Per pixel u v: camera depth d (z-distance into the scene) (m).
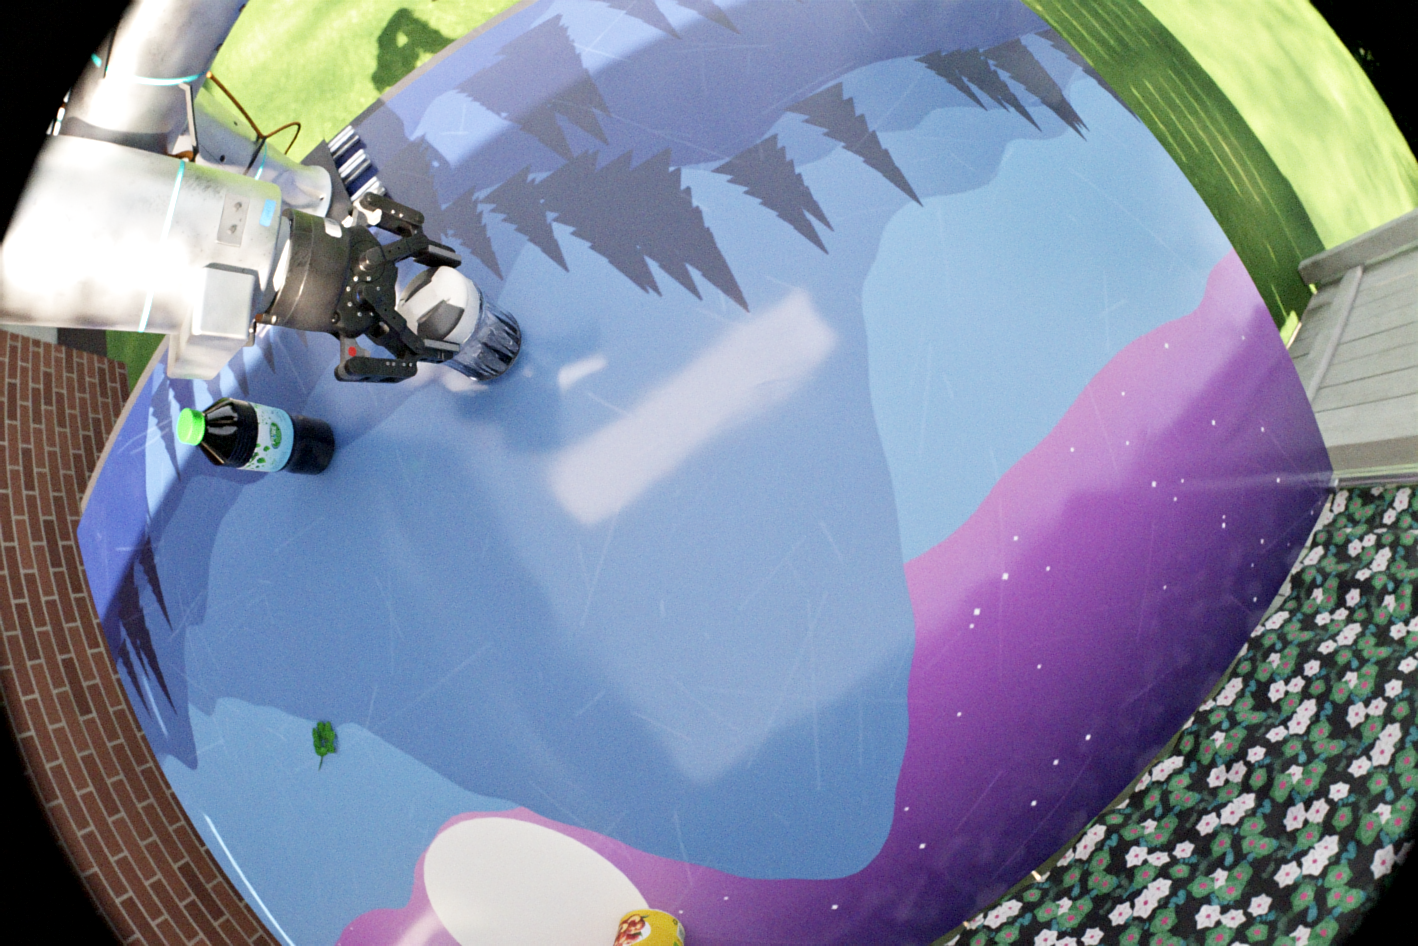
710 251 0.506
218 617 0.487
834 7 0.524
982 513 0.495
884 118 0.515
